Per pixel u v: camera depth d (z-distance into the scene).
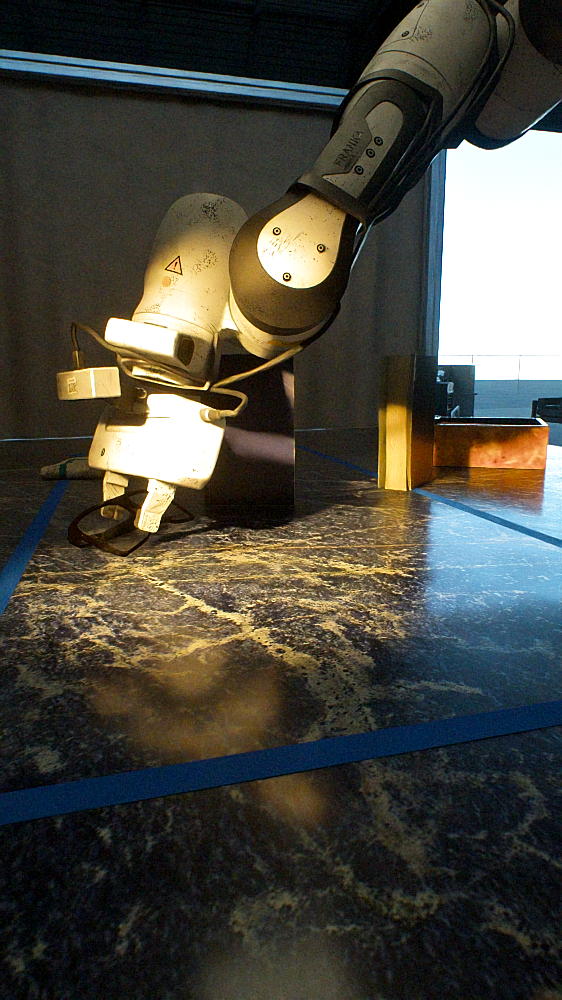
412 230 1.726
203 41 5.288
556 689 0.301
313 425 1.761
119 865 0.195
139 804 0.223
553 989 0.154
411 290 1.756
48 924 0.174
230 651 0.346
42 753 0.254
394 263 1.741
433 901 0.181
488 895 0.183
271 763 0.245
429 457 0.885
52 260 1.501
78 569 0.497
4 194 1.454
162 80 1.440
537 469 0.983
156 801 0.224
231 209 0.574
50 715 0.282
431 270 1.703
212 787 0.232
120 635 0.369
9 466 1.082
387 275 1.743
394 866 0.194
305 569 0.491
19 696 0.299
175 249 0.557
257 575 0.477
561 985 0.155
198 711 0.284
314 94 1.543
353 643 0.355
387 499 0.763
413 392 0.795
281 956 0.164
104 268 1.546
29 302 1.503
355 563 0.505
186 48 5.321
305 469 1.014
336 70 5.691
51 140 1.451
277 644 0.354
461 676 0.315
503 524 0.630
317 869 0.193
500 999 0.152
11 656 0.342
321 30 5.353
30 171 1.456
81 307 1.547
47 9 4.914
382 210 0.503
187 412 0.507
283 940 0.169
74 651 0.348
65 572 0.489
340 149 0.513
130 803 0.223
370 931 0.171
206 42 5.305
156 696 0.298
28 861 0.197
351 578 0.468
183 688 0.305
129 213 1.528
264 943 0.168
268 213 0.493
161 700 0.294
